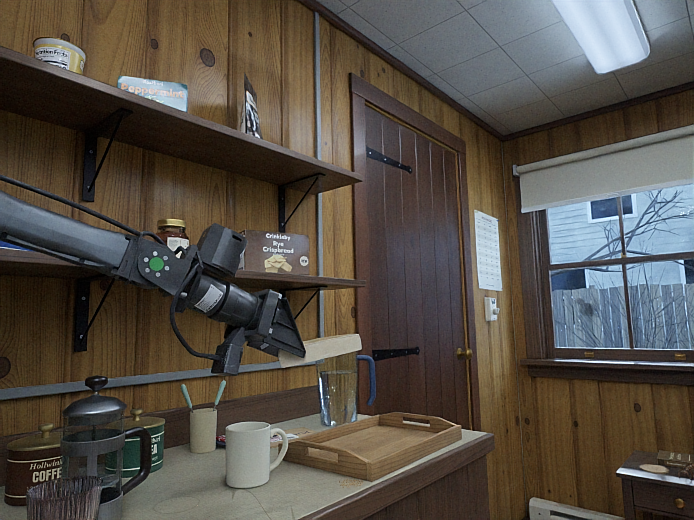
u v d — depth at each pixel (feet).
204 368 3.833
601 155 8.041
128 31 3.629
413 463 2.968
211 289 2.145
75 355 3.126
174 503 2.384
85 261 1.919
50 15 3.212
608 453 7.710
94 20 3.446
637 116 7.828
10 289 2.878
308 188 4.767
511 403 8.448
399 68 6.548
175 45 3.932
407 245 6.372
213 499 2.428
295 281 3.749
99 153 3.368
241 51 4.474
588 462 7.885
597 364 7.698
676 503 5.575
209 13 4.233
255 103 4.236
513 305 8.957
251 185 4.401
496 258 8.581
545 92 7.568
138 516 2.230
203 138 3.437
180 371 3.635
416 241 6.560
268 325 2.239
